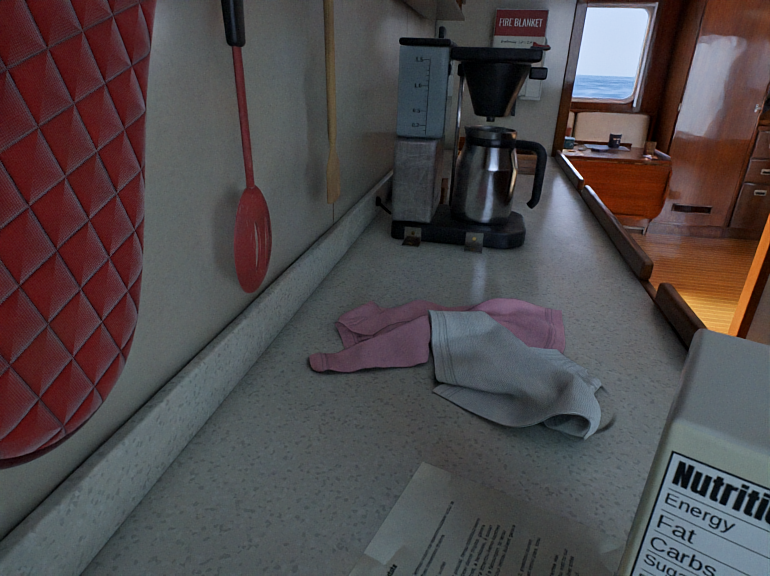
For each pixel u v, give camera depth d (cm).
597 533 36.0
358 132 94.0
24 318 21.1
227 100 46.1
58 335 22.9
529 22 179.3
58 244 22.4
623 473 41.7
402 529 35.8
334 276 78.5
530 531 36.0
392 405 49.0
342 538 35.0
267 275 59.6
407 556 33.8
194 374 42.7
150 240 37.4
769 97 388.7
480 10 185.1
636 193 321.8
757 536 16.5
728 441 16.3
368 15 91.7
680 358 59.1
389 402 49.4
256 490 38.7
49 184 21.6
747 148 385.0
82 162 23.2
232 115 47.3
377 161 113.5
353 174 93.8
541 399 48.2
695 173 398.8
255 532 35.2
